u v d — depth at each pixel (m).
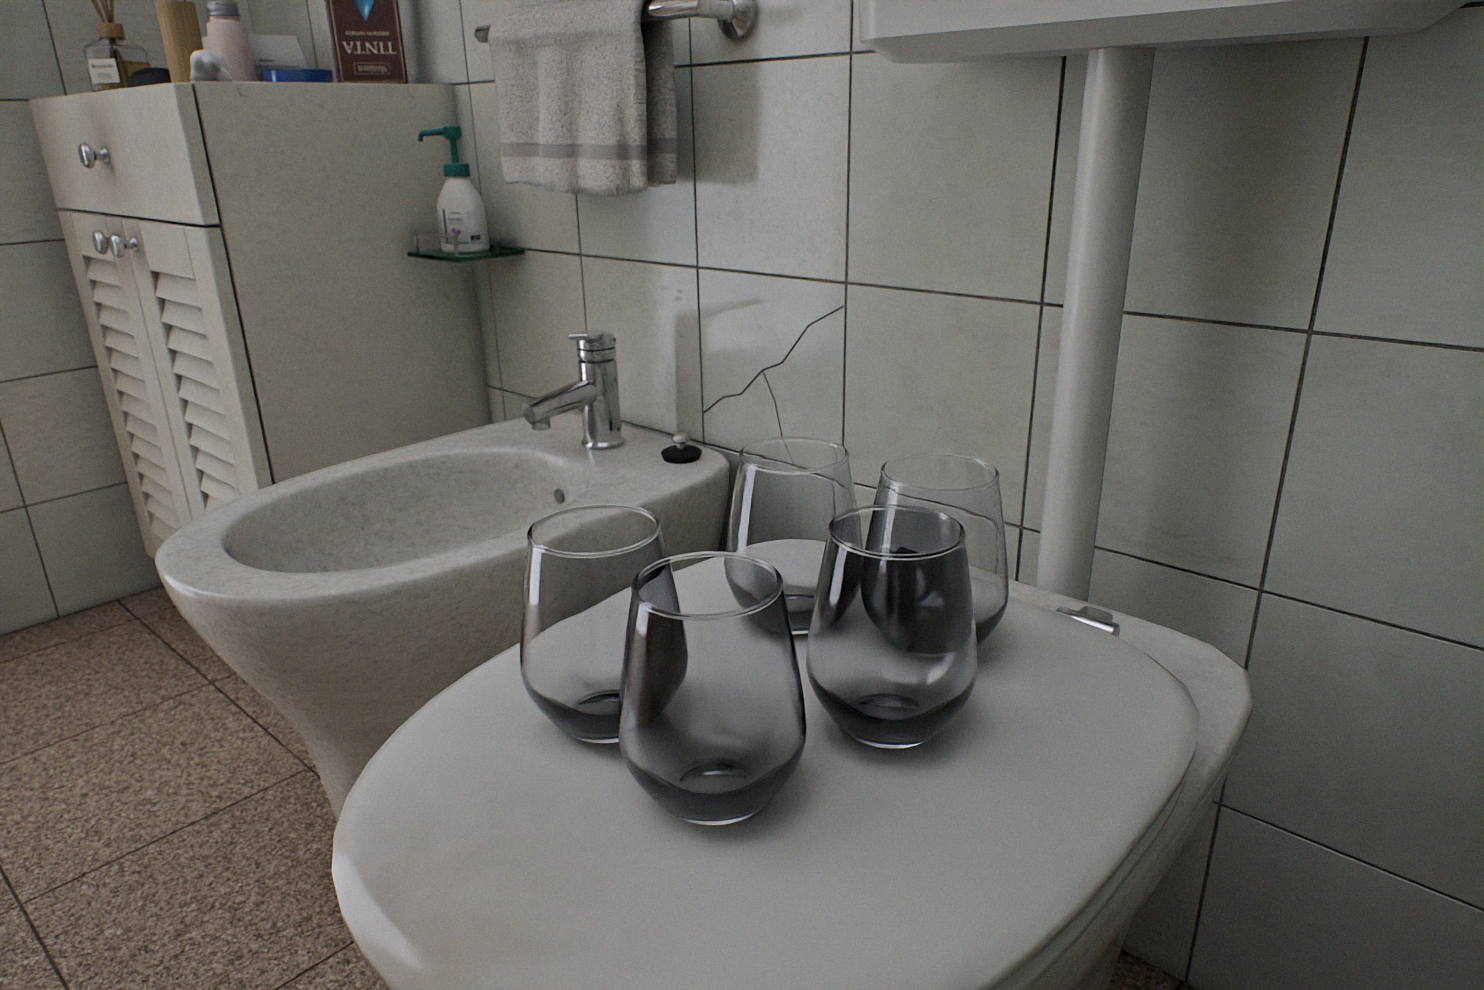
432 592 0.827
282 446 1.220
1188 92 0.695
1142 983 0.905
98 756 1.273
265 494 1.010
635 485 1.011
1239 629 0.778
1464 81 0.592
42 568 1.610
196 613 0.816
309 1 1.456
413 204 1.273
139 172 1.186
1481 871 0.708
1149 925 0.911
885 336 0.927
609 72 0.946
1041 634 0.600
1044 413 0.839
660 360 1.152
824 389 0.996
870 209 0.900
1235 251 0.703
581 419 1.245
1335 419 0.690
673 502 0.997
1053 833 0.438
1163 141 0.715
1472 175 0.602
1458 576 0.666
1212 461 0.755
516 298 1.311
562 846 0.432
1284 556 0.739
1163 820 0.491
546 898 0.404
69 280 1.545
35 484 1.575
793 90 0.921
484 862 0.425
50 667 1.491
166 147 1.108
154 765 1.252
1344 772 0.753
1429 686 0.697
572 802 0.459
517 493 1.148
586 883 0.411
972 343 0.867
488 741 0.508
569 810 0.454
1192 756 0.510
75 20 1.475
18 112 1.451
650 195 1.087
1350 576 0.712
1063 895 0.411
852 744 0.497
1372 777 0.741
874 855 0.423
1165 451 0.778
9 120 1.445
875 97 0.864
